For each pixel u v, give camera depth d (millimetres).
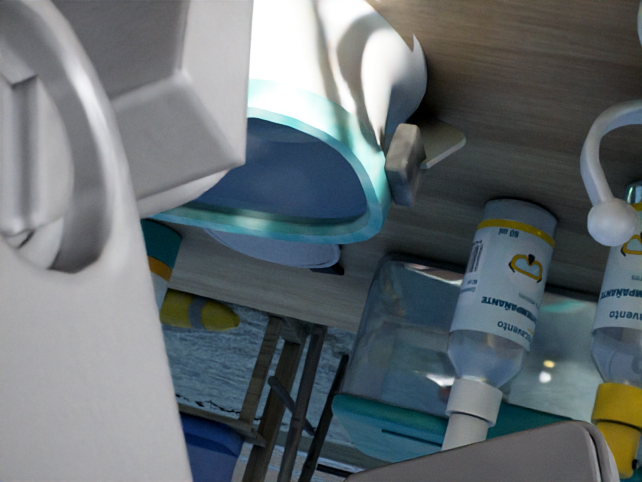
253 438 3743
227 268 758
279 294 780
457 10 385
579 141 448
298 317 823
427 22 398
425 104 457
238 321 3889
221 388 5517
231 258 734
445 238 590
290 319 3761
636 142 435
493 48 401
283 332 3889
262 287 776
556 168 476
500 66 412
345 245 646
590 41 379
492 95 434
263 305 820
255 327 4158
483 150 480
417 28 404
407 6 392
